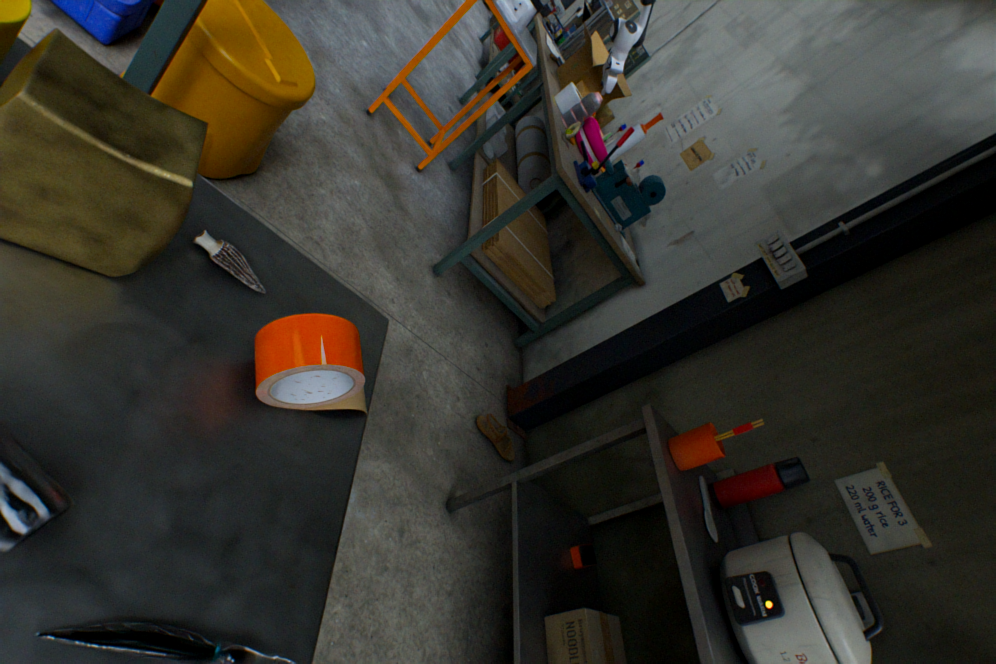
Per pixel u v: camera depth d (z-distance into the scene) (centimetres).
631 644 148.7
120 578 32.6
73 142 30.1
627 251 217.2
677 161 258.9
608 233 204.5
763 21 273.2
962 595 108.0
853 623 91.3
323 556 45.0
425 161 246.9
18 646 27.7
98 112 31.3
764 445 153.1
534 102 370.1
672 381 188.5
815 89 218.9
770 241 167.7
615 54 227.5
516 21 213.7
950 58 180.9
